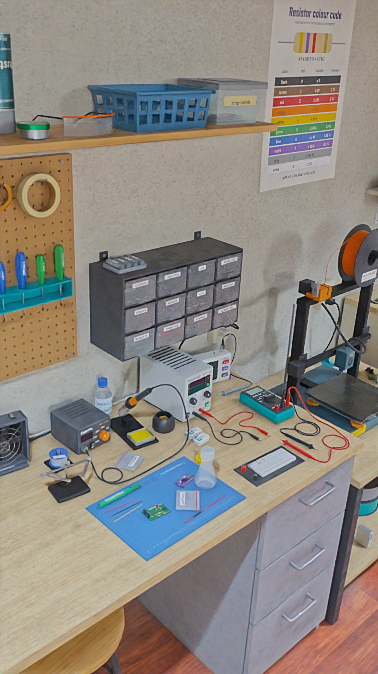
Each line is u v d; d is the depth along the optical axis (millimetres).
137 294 1800
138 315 1866
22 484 1638
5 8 1396
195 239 2029
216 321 2050
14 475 1670
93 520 1531
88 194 1704
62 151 1609
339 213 2536
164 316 1868
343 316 2782
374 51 2337
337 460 1805
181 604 2089
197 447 1820
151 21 1657
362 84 2355
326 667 2091
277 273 2392
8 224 1546
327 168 2380
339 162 2421
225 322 2046
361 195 2600
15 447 1707
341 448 1843
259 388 2065
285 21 1980
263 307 2404
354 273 2111
